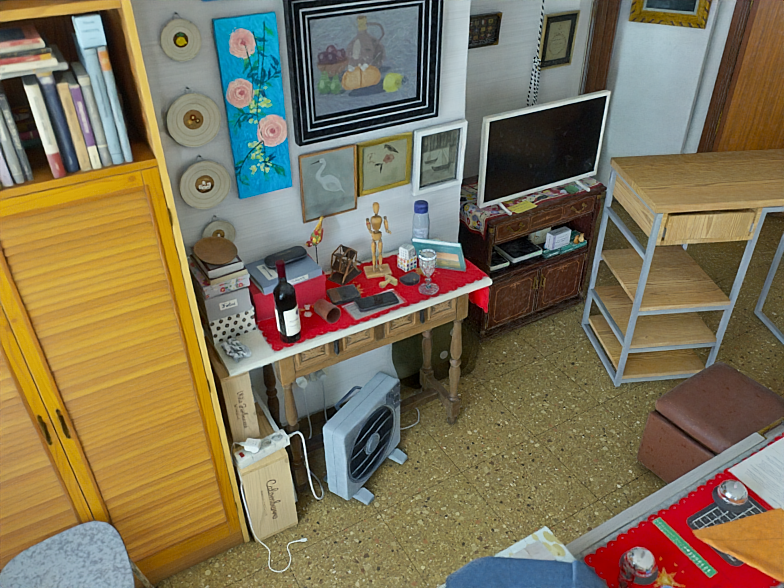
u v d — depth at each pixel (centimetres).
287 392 237.9
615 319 321.8
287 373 231.5
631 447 287.4
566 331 355.5
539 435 293.8
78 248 162.8
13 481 185.6
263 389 275.1
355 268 259.1
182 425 206.5
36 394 175.4
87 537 199.3
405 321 248.4
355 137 237.3
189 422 207.4
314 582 236.4
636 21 411.0
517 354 340.1
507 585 160.6
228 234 229.8
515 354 340.1
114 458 200.1
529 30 319.6
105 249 166.5
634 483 271.3
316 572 239.6
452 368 281.1
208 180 216.1
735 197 268.8
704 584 170.1
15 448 180.8
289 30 201.1
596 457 283.0
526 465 279.8
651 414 261.5
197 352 195.2
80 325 172.3
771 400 254.8
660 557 176.8
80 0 139.7
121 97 171.8
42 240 157.3
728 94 435.0
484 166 291.9
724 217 269.3
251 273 230.4
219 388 226.0
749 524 184.3
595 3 350.6
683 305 294.3
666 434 258.0
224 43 195.1
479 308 334.3
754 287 388.6
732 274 400.3
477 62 313.5
